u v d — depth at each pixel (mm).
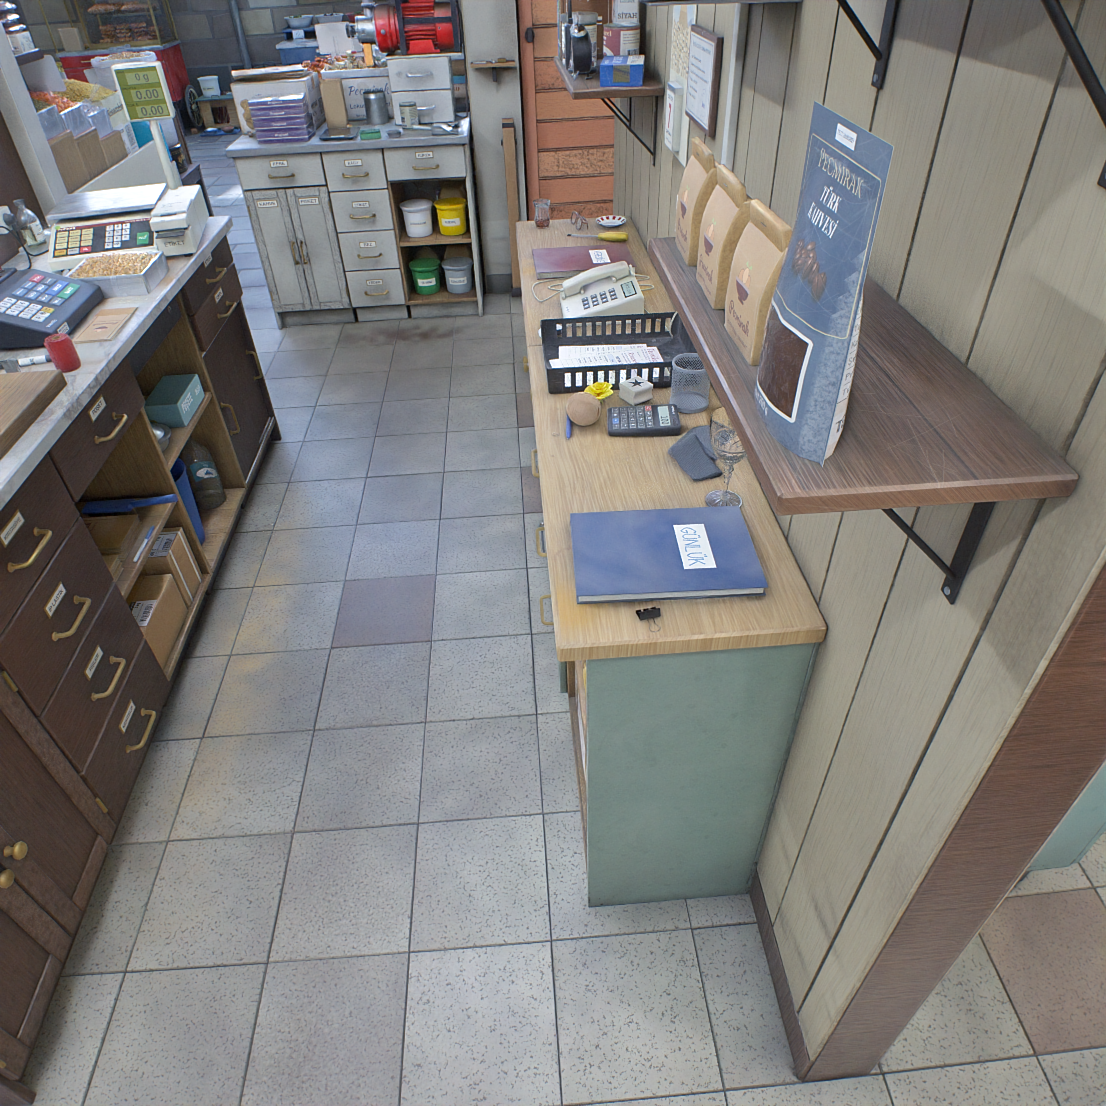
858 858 1062
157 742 2027
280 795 1894
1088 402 577
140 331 1945
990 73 654
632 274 1986
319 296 3961
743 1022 1472
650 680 1180
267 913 1665
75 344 1850
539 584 2463
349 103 3803
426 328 4022
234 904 1683
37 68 3088
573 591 1189
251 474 2817
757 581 1161
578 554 1223
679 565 1195
